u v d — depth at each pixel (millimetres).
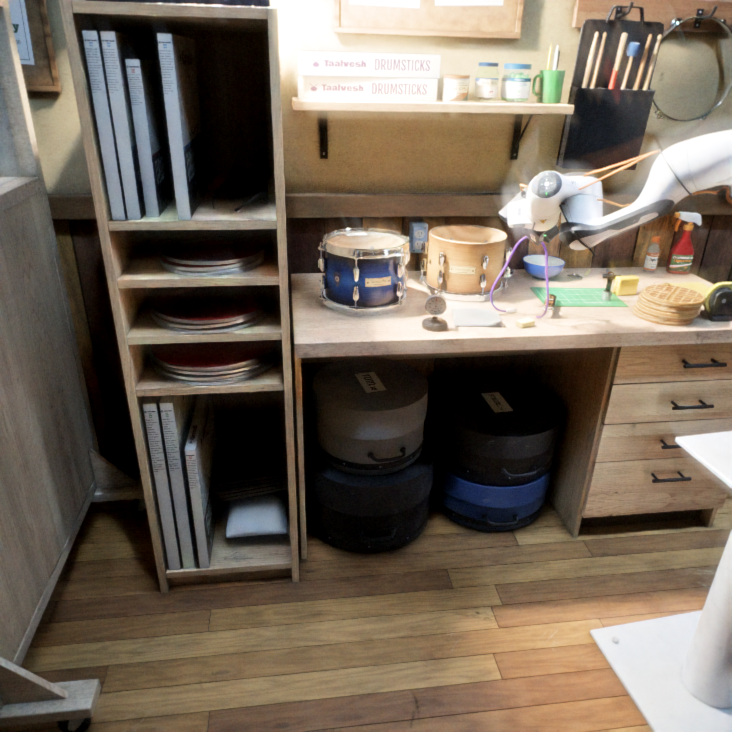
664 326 1821
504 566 2054
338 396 1957
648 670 1694
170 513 1804
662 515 2264
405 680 1664
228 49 1826
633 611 1894
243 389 1648
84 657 1706
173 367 1639
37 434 1687
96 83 1301
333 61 1812
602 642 1773
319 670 1686
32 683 1415
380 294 1833
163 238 1827
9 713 1415
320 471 2018
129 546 2099
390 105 1820
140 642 1754
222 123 1912
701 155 1268
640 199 1363
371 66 1835
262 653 1730
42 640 1753
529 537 2183
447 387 2306
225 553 1968
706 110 2153
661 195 1334
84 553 2065
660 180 1328
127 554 2065
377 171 2097
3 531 1471
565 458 2219
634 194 2211
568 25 1975
